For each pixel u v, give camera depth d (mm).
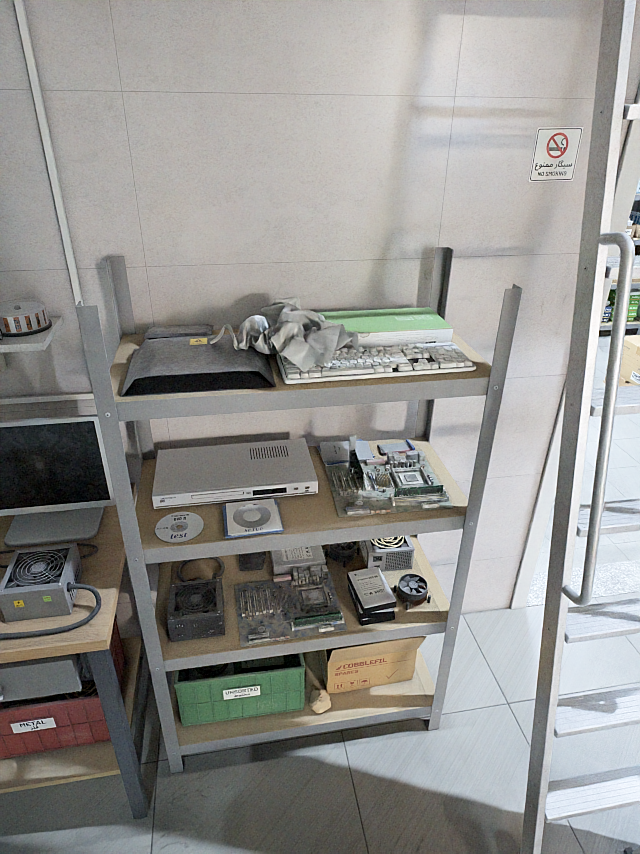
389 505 1478
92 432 1433
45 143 1270
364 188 1453
